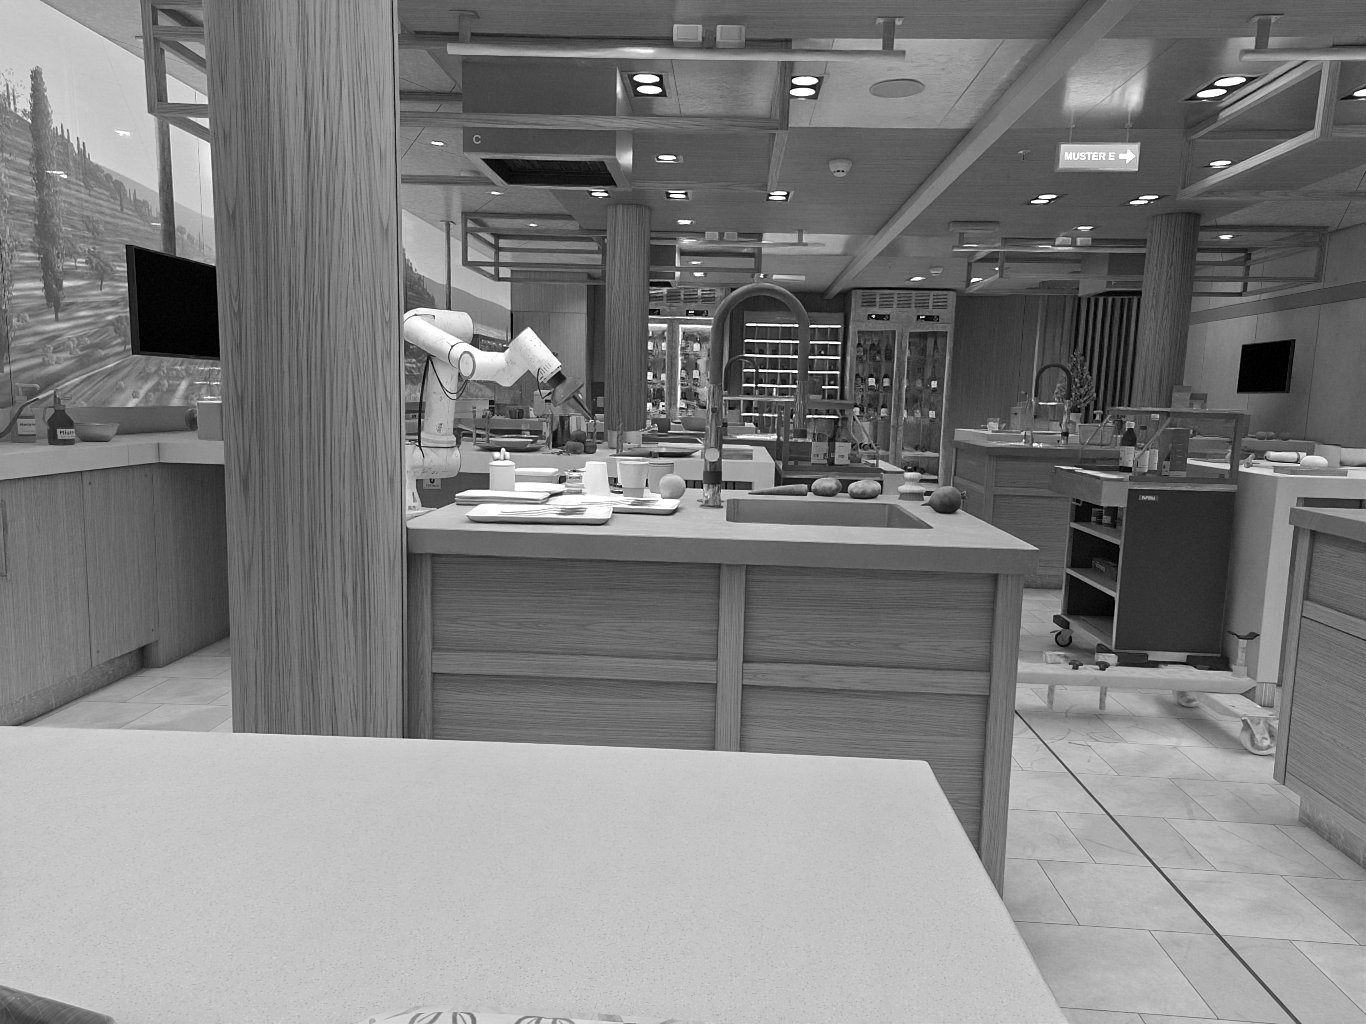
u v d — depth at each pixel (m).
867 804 0.603
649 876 0.506
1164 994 1.935
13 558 3.086
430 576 1.888
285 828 0.551
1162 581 3.955
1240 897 2.326
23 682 3.150
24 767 0.631
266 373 1.602
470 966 0.425
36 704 3.303
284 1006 0.397
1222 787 2.985
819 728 1.906
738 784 0.627
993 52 3.573
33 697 3.288
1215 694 3.436
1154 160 5.095
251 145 1.558
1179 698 3.752
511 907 0.473
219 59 1.564
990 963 0.439
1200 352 9.659
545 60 3.780
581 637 1.903
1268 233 7.780
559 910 0.471
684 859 0.525
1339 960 2.085
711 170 5.518
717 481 2.289
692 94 4.142
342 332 1.623
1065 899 2.279
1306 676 2.668
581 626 1.900
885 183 5.736
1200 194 4.570
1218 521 3.914
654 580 1.882
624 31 3.453
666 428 6.604
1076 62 3.665
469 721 1.935
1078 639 4.776
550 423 4.032
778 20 3.314
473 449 3.931
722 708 1.894
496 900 0.479
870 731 1.902
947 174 5.176
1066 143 4.471
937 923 0.470
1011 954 0.447
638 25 3.394
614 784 0.622
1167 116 4.327
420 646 1.904
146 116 4.353
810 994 0.412
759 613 1.881
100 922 0.456
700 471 3.712
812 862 0.526
